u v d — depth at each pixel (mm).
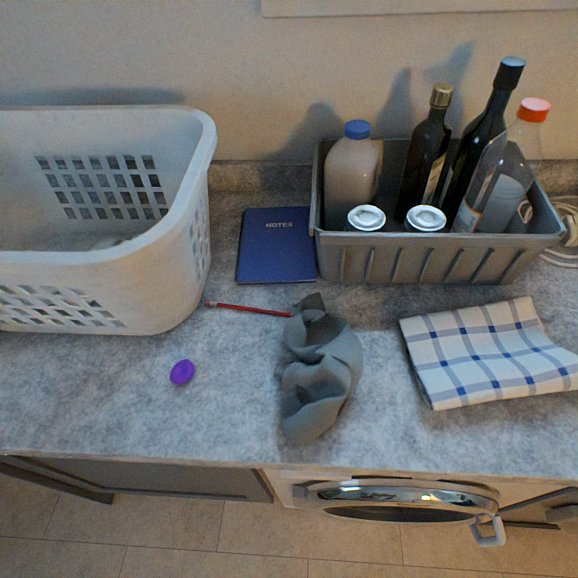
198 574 1128
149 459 507
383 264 613
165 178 675
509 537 1156
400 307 630
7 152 658
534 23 583
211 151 524
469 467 470
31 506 1263
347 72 657
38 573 1146
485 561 1121
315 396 520
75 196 865
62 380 569
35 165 673
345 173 602
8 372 582
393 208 787
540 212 590
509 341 556
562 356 515
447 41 610
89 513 1243
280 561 1141
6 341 618
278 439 501
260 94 697
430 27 595
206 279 687
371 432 502
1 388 565
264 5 556
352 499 703
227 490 1008
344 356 496
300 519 1208
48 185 701
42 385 565
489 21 584
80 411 537
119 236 766
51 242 762
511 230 669
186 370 554
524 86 658
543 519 1022
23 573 1147
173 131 612
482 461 474
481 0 536
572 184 788
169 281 508
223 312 638
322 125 738
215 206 821
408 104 695
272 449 494
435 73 650
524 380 497
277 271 677
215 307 646
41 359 594
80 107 606
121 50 650
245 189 850
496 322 571
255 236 738
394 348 581
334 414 466
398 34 606
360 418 515
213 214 804
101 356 593
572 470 464
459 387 500
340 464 479
